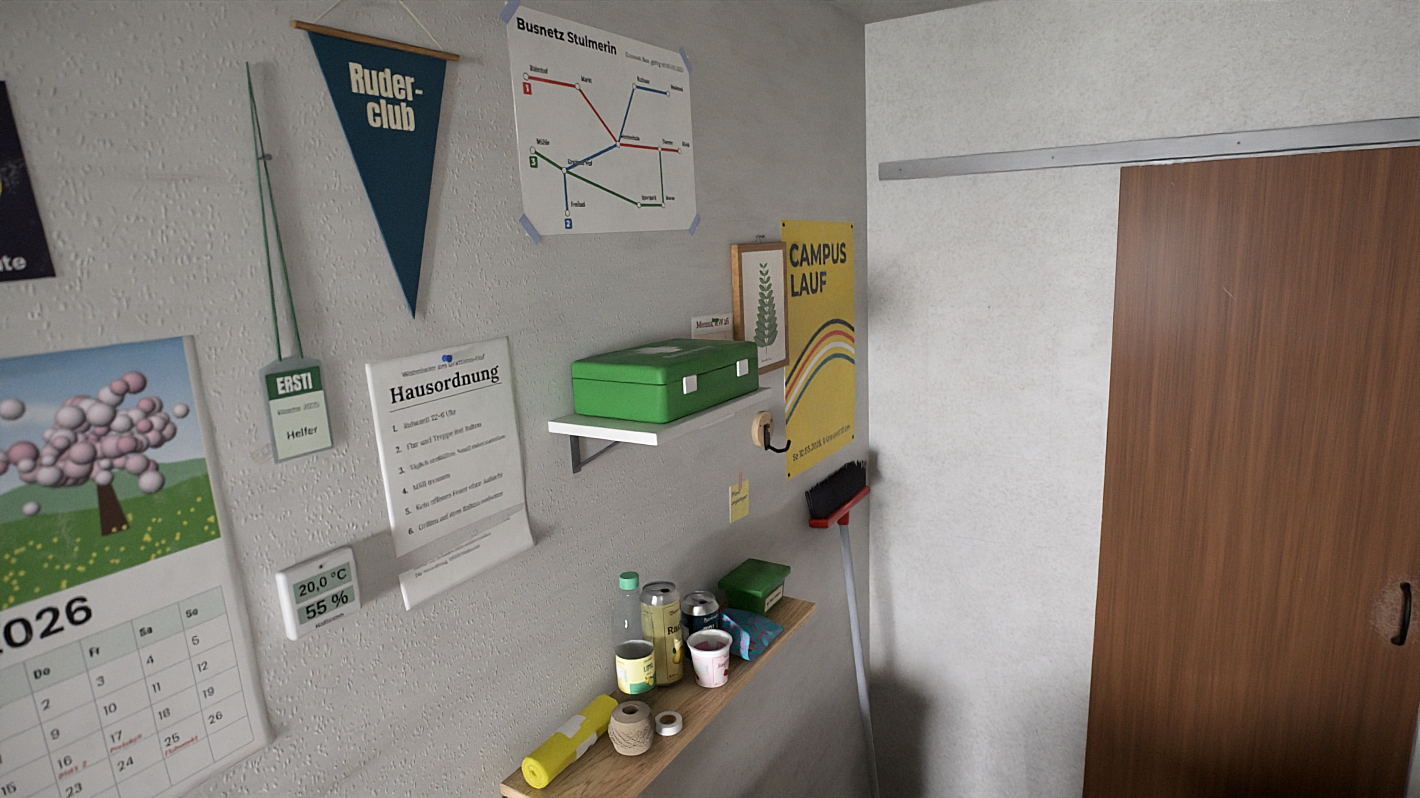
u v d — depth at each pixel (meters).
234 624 0.712
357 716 0.833
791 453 1.751
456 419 0.927
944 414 2.062
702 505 1.434
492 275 0.963
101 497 0.615
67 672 0.600
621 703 1.104
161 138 0.636
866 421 2.165
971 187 1.913
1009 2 1.786
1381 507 1.566
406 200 0.843
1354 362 1.545
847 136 1.918
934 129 1.932
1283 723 1.737
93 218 0.599
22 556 0.572
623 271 1.188
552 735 1.053
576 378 1.081
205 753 0.695
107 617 0.623
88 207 0.596
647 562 1.293
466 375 0.936
